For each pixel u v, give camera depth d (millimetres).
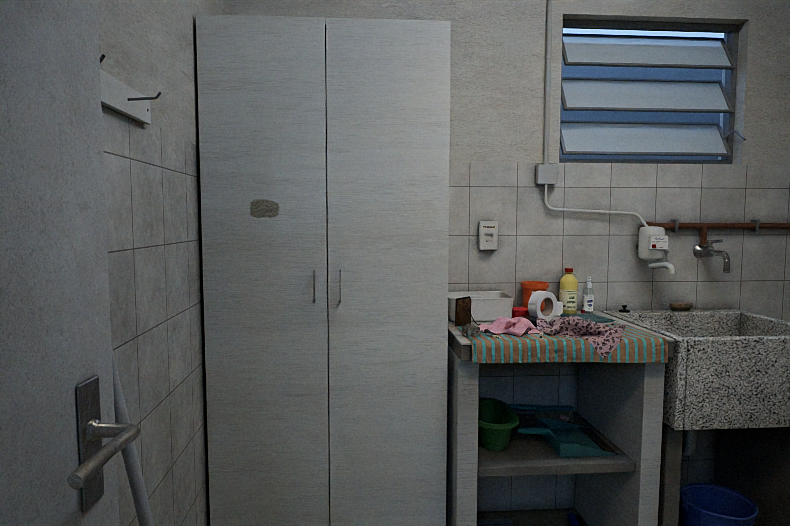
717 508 2050
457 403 1733
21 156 509
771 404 1765
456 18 2130
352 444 1785
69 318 587
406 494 1813
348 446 1785
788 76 2245
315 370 1756
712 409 1752
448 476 1900
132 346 1183
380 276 1746
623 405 1908
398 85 1700
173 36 1468
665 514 1846
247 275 1716
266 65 1667
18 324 505
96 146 641
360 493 1801
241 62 1661
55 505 561
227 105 1669
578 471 1811
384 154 1715
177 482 1482
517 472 1796
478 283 2223
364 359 1765
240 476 1767
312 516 1796
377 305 1753
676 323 2209
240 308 1723
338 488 1794
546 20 2155
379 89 1697
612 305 2272
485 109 2167
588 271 2253
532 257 2231
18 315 505
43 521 542
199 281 1710
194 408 1647
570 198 2222
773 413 1768
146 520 945
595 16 2187
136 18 1213
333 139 1700
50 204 554
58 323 567
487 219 2204
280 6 2079
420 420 1795
